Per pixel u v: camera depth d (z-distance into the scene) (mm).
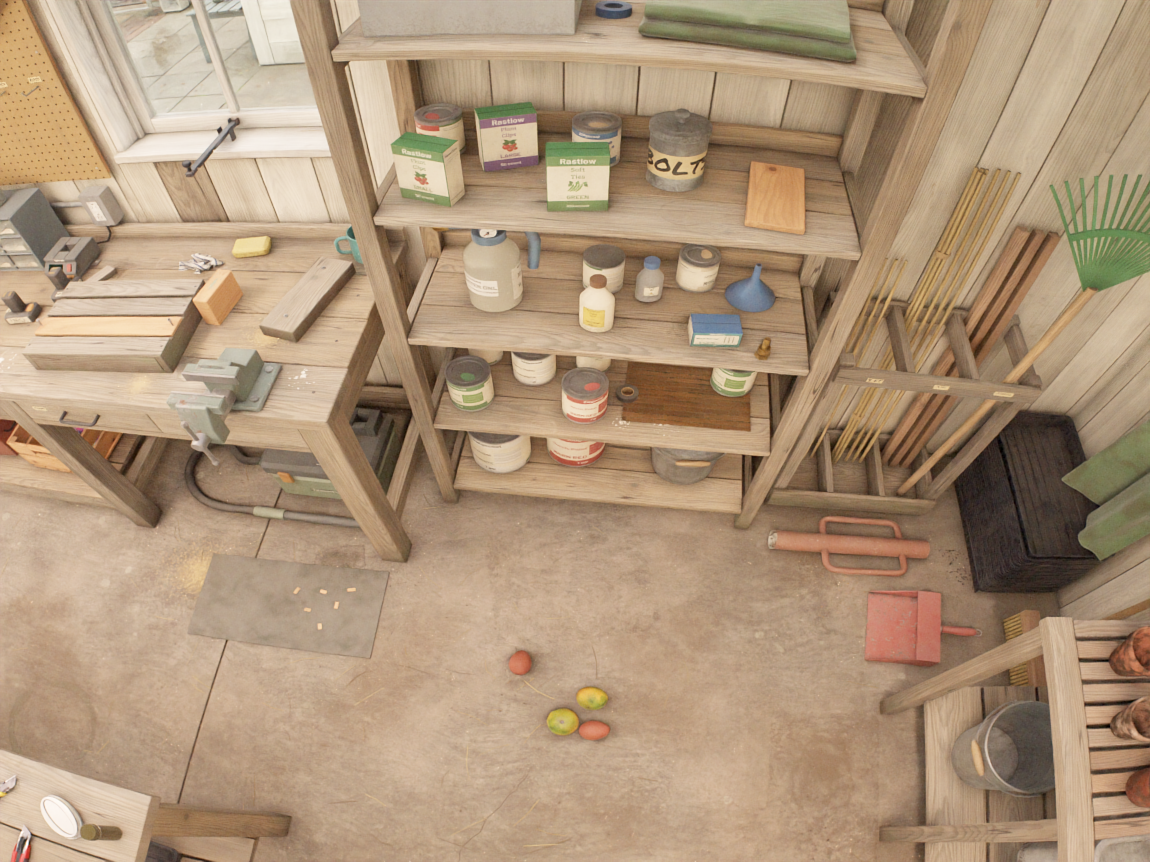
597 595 2086
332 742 1806
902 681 1911
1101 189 1345
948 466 1994
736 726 1848
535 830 1677
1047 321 1743
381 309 1457
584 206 1229
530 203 1252
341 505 2257
